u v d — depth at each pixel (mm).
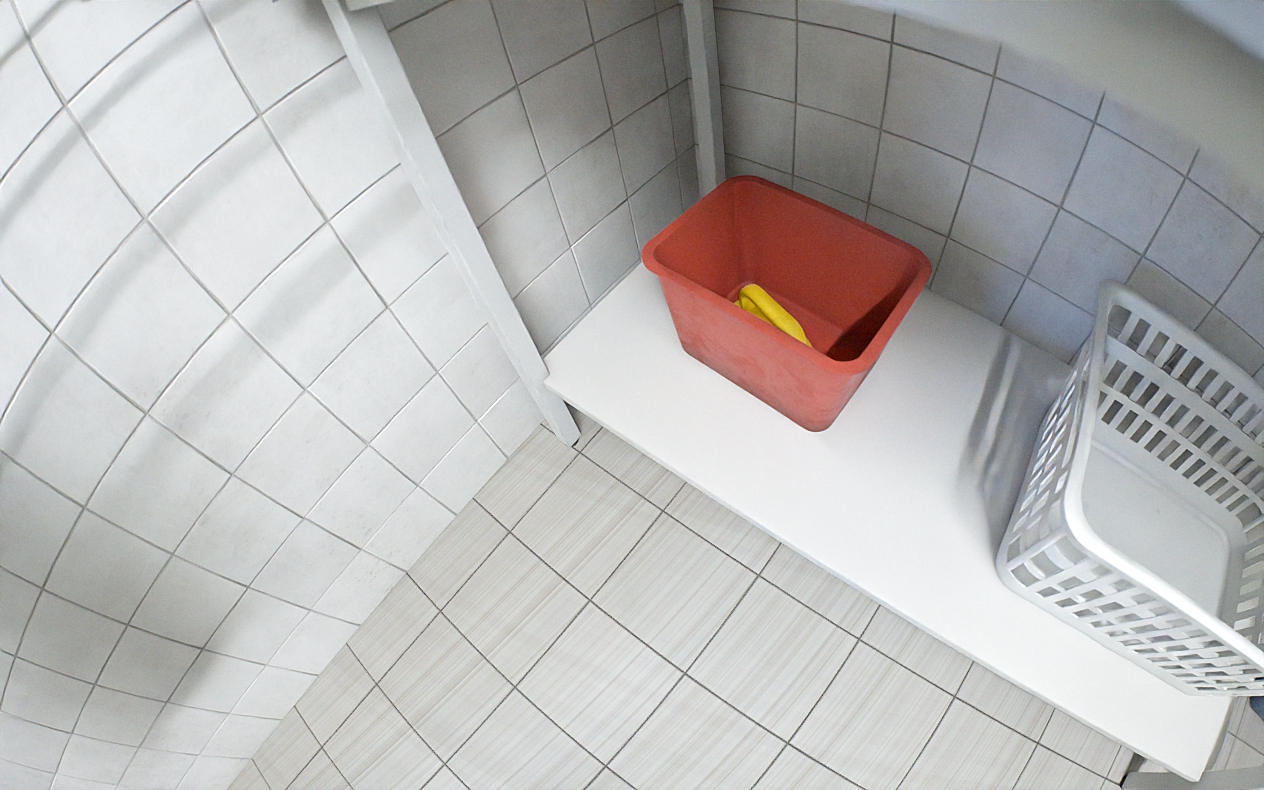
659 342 825
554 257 836
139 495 407
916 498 625
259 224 428
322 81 401
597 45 657
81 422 319
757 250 800
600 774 675
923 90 589
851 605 765
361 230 537
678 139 930
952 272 796
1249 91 51
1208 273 411
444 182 499
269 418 541
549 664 785
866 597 767
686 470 702
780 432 710
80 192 243
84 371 310
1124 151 422
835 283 726
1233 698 311
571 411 1047
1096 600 387
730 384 764
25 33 108
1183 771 295
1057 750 538
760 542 849
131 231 308
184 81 282
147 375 380
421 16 441
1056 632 485
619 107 766
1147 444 578
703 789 643
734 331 632
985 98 530
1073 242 578
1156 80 77
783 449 696
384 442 724
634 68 740
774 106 789
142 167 290
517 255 768
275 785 668
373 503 758
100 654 376
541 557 891
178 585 486
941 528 597
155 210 322
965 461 638
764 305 723
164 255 350
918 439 669
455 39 491
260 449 545
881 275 653
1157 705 374
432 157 470
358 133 469
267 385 521
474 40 511
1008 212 634
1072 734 543
